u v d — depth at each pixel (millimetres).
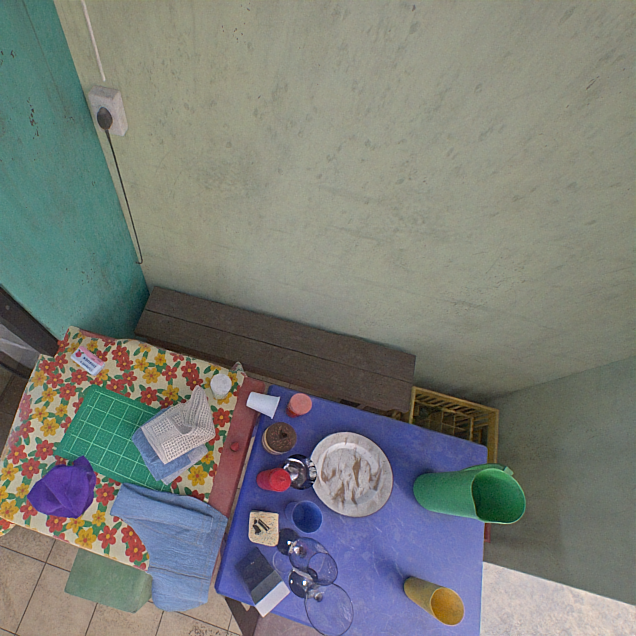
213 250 1028
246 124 647
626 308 772
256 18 499
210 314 1245
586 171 551
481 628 1278
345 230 808
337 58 514
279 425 722
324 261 927
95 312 1001
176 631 1281
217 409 811
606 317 813
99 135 770
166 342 1213
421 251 798
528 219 652
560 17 413
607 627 1277
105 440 786
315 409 811
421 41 469
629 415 872
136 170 832
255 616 927
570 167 553
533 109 500
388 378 1157
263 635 888
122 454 775
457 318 979
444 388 1407
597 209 599
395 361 1178
